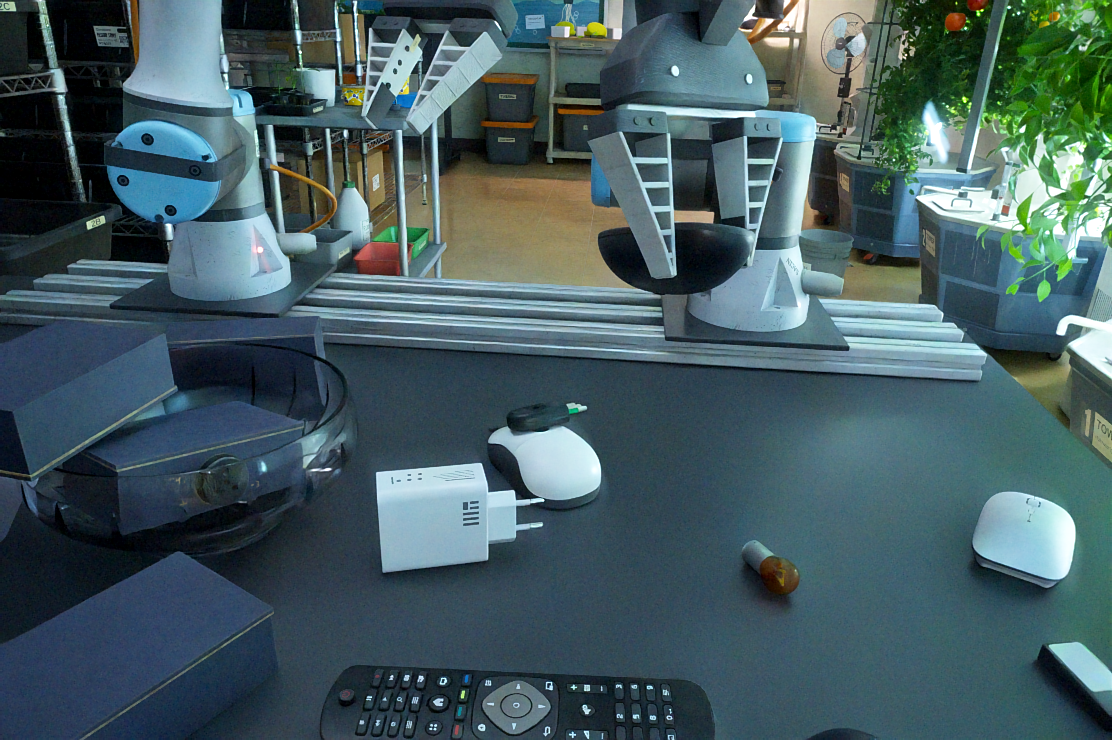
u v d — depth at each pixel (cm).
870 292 363.0
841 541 55.8
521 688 39.8
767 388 78.7
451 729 37.6
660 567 52.6
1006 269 269.7
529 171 614.1
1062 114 158.0
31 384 44.8
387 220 458.7
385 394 74.9
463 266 380.7
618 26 648.2
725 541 55.4
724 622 48.0
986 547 53.0
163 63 68.6
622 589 50.4
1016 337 280.6
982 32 260.7
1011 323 278.9
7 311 87.8
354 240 289.5
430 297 91.3
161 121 69.3
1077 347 167.2
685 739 37.4
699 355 82.9
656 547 54.5
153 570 44.2
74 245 161.8
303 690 42.2
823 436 69.9
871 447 68.4
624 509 58.6
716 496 60.6
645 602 49.4
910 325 88.0
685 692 40.1
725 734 40.5
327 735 37.1
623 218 481.0
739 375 81.4
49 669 37.5
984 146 445.3
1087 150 136.7
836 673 44.5
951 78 252.6
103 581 49.6
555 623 47.4
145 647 38.9
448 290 95.2
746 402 75.7
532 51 658.1
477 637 46.2
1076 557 55.0
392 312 86.3
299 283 92.4
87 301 86.5
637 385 78.4
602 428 70.0
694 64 45.3
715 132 50.8
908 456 67.1
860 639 47.0
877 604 49.9
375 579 50.6
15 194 212.1
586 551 53.9
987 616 49.2
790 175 78.5
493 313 89.4
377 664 44.1
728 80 47.2
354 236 289.0
